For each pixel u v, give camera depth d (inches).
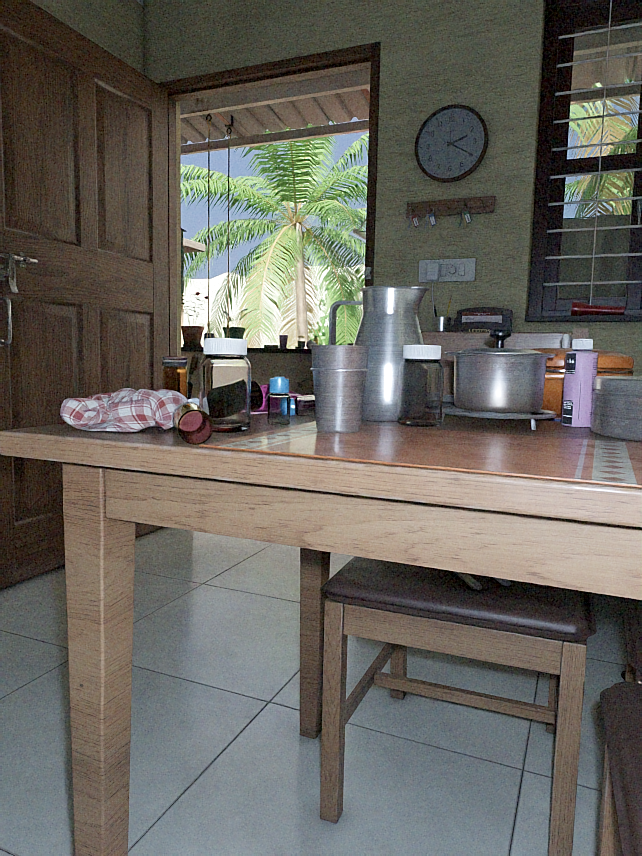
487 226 93.21
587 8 90.10
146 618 78.83
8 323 82.87
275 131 208.91
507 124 90.78
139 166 107.16
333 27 99.69
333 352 27.29
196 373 215.74
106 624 28.40
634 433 28.11
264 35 104.51
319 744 53.90
